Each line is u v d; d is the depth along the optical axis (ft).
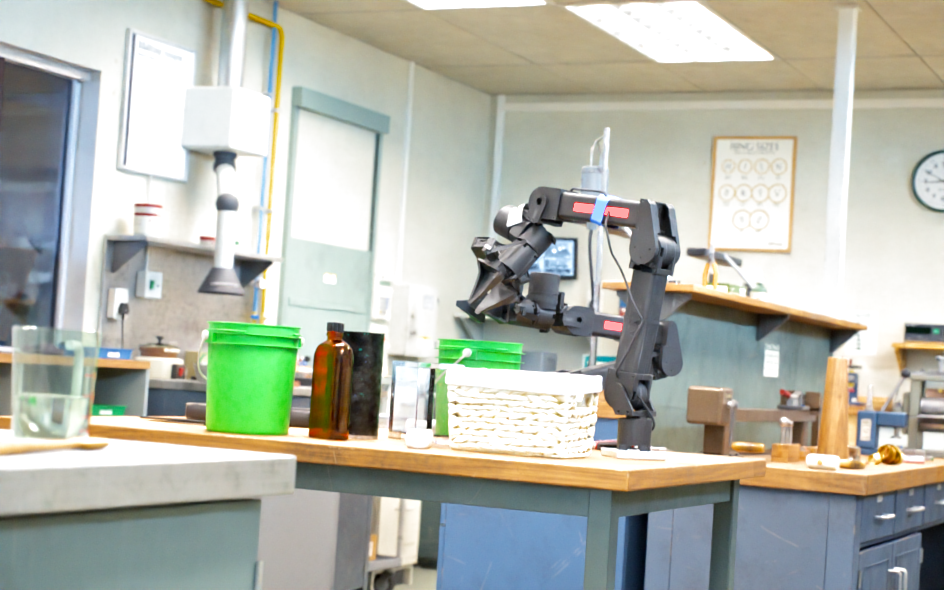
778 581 14.370
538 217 10.409
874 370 26.809
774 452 15.411
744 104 27.870
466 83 28.867
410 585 25.384
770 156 27.678
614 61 26.100
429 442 9.548
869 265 26.940
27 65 19.295
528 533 15.321
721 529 10.893
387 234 26.672
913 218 26.695
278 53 23.348
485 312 10.959
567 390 9.289
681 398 15.907
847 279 27.073
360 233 25.887
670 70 26.507
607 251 28.808
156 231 20.371
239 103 21.323
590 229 15.771
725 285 17.550
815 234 27.332
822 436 15.074
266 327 9.948
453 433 9.583
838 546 14.176
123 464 4.851
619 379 9.990
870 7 21.379
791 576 14.326
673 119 28.455
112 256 20.310
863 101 27.053
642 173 28.628
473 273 29.585
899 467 15.859
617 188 28.800
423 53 26.359
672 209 10.093
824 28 22.756
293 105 23.893
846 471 14.345
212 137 21.320
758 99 27.861
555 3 22.259
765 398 18.546
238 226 22.846
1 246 19.157
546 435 9.342
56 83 19.893
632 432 9.929
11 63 19.177
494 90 29.411
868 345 26.865
